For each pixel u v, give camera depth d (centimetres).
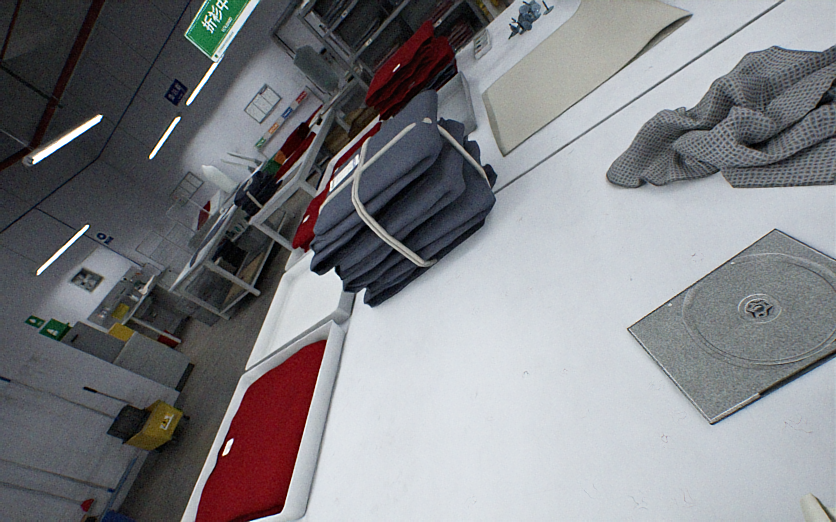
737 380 38.0
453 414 60.6
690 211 52.7
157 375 497.3
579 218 66.2
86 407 390.7
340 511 65.3
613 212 61.8
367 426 73.0
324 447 78.4
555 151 82.6
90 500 368.4
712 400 38.4
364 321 96.7
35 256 643.7
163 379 500.2
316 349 96.4
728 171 51.4
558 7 127.9
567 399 49.4
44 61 624.3
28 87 653.4
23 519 336.0
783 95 50.2
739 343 39.7
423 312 81.7
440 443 59.1
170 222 855.2
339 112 721.5
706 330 42.4
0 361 372.5
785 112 48.6
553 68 103.8
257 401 101.9
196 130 756.9
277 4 610.5
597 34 97.6
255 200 353.1
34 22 558.6
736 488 34.2
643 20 82.5
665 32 79.3
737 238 46.4
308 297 131.5
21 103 672.5
